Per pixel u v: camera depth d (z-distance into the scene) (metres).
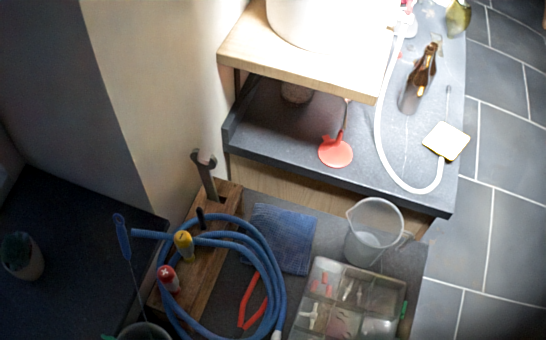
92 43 0.455
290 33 0.848
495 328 1.700
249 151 1.088
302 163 1.070
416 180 1.056
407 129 1.139
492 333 1.688
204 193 0.882
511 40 2.792
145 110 0.644
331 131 1.125
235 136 1.106
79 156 0.717
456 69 1.280
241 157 1.142
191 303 0.763
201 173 0.807
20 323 0.668
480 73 2.547
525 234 1.953
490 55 2.659
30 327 0.668
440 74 1.261
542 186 2.111
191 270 0.796
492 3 3.050
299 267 0.923
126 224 0.791
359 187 1.056
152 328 0.705
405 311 0.882
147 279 0.860
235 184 0.895
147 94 0.634
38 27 0.454
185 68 0.739
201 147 0.957
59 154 0.744
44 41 0.474
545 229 1.968
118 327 0.691
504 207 2.034
